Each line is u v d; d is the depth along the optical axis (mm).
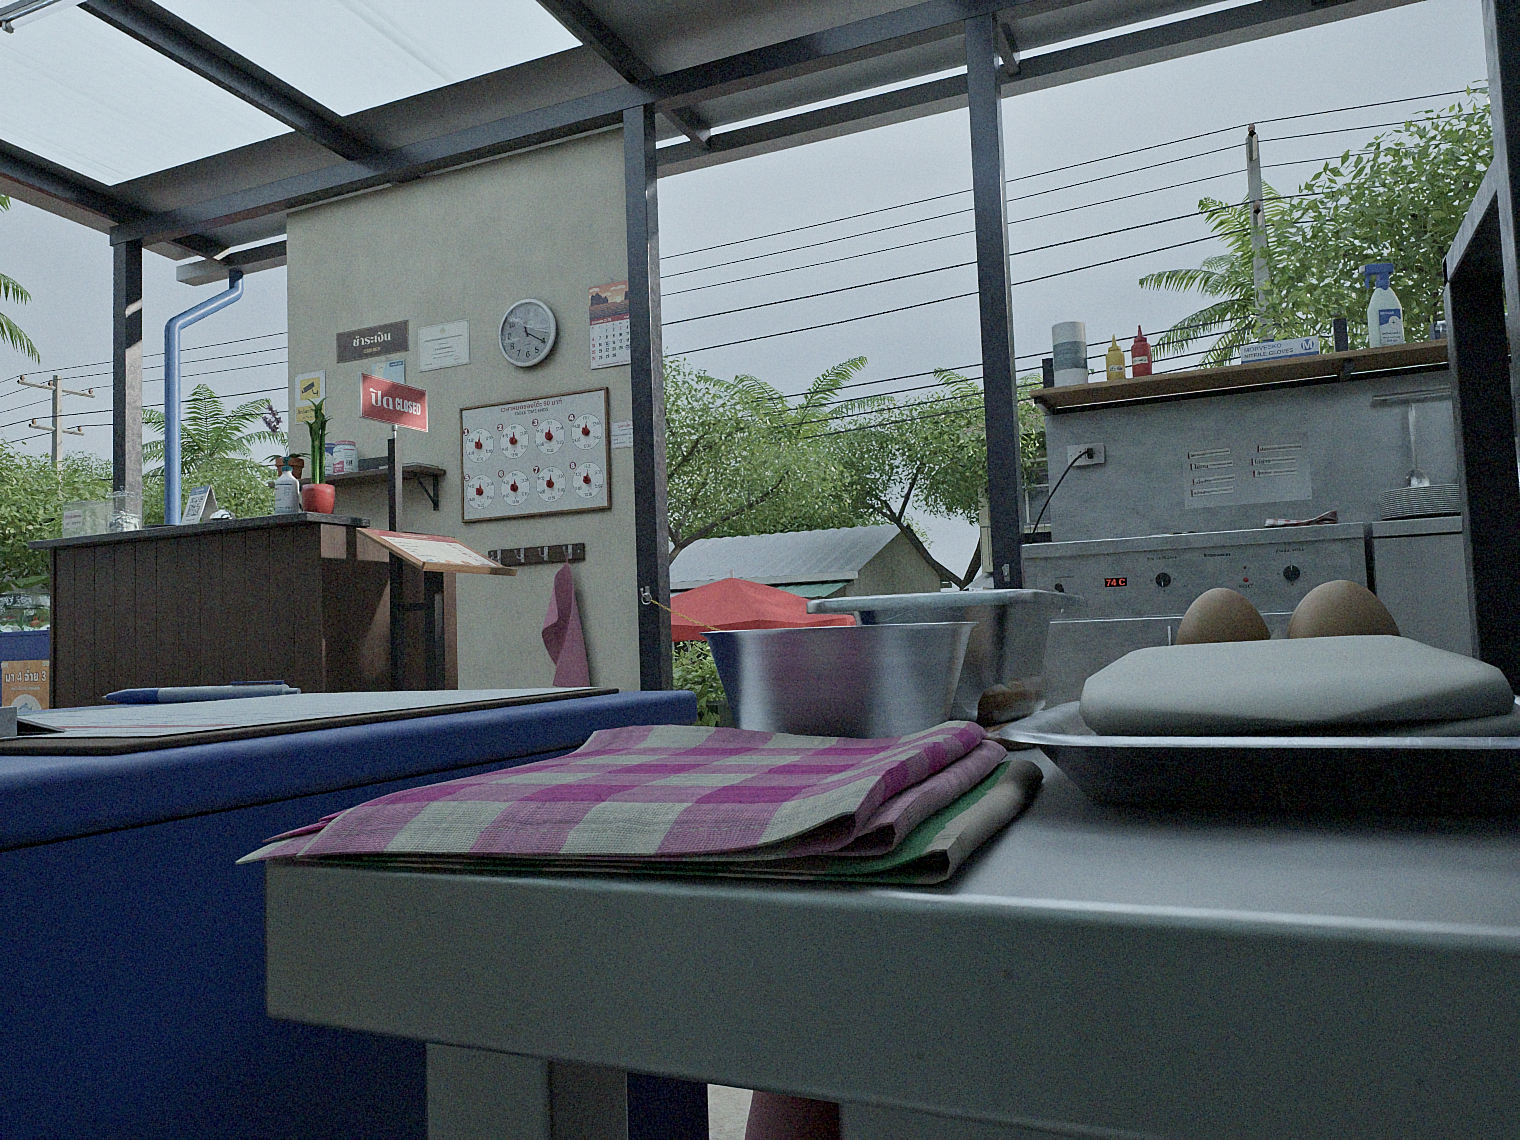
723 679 416
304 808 376
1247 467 3684
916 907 203
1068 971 191
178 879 332
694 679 6176
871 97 4993
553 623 4744
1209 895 194
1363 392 3555
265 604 3609
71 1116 299
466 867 242
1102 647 3252
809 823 215
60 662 4013
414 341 5300
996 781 306
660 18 4451
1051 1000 192
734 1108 1467
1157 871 215
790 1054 211
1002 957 196
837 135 5172
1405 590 2976
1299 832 249
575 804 251
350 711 463
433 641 3527
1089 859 228
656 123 5267
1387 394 3478
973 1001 198
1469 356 947
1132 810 287
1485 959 167
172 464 6189
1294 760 264
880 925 205
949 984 200
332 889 260
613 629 4771
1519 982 165
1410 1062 170
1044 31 4578
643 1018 225
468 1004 243
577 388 4905
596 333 4869
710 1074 218
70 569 4014
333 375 5503
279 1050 361
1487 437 939
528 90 4964
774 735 370
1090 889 202
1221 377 3564
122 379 5951
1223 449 3716
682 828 231
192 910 336
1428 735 281
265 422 5336
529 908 237
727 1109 1465
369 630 3677
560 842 235
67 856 302
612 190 4878
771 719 396
